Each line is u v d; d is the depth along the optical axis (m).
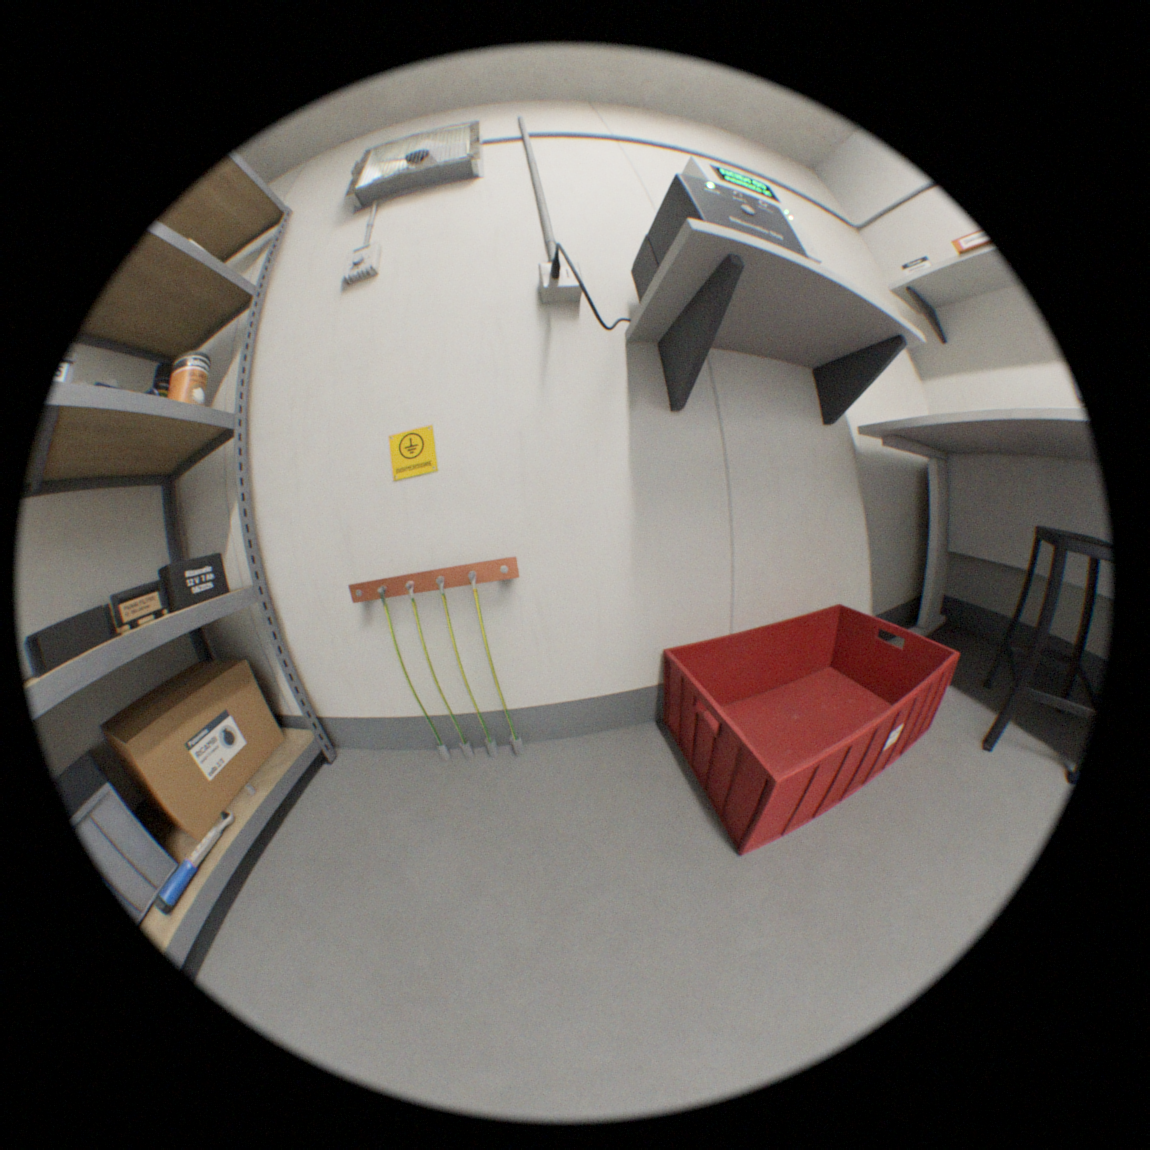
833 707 0.553
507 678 0.650
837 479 0.605
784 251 0.186
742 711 0.653
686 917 0.241
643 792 0.502
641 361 0.516
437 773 0.600
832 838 0.269
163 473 0.356
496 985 0.159
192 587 0.320
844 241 0.367
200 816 0.201
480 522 0.570
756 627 0.677
